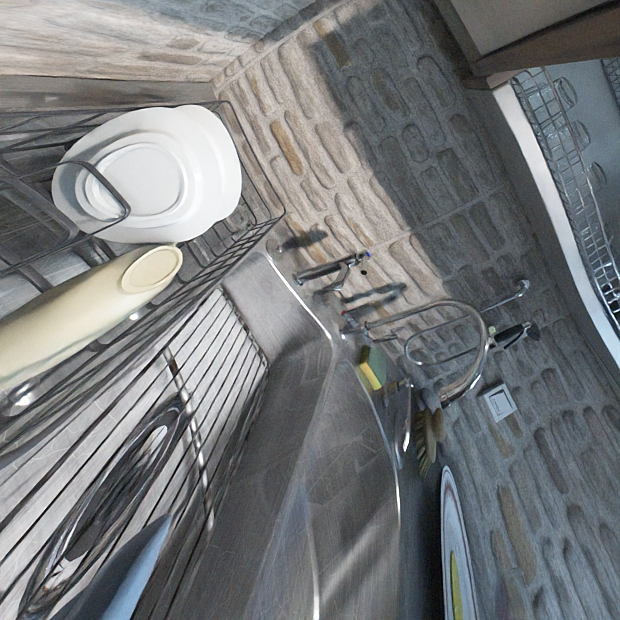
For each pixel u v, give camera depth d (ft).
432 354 2.602
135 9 1.160
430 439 2.386
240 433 1.777
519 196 2.383
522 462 2.686
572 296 1.899
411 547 2.101
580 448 2.681
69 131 1.288
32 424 0.890
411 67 2.387
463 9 1.162
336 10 2.328
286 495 1.464
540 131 1.499
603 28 0.315
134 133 1.068
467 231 2.468
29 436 1.024
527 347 2.599
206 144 1.123
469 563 2.462
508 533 2.702
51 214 0.942
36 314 0.963
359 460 2.062
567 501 2.701
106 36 1.249
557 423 2.659
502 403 2.579
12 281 1.072
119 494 1.464
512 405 2.593
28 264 1.038
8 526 1.333
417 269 2.492
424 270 2.499
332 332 2.059
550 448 2.659
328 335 2.005
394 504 2.068
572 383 2.627
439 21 2.349
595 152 2.398
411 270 2.494
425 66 2.369
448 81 2.394
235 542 1.482
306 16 2.344
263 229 2.120
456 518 2.460
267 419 1.781
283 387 1.884
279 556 1.890
